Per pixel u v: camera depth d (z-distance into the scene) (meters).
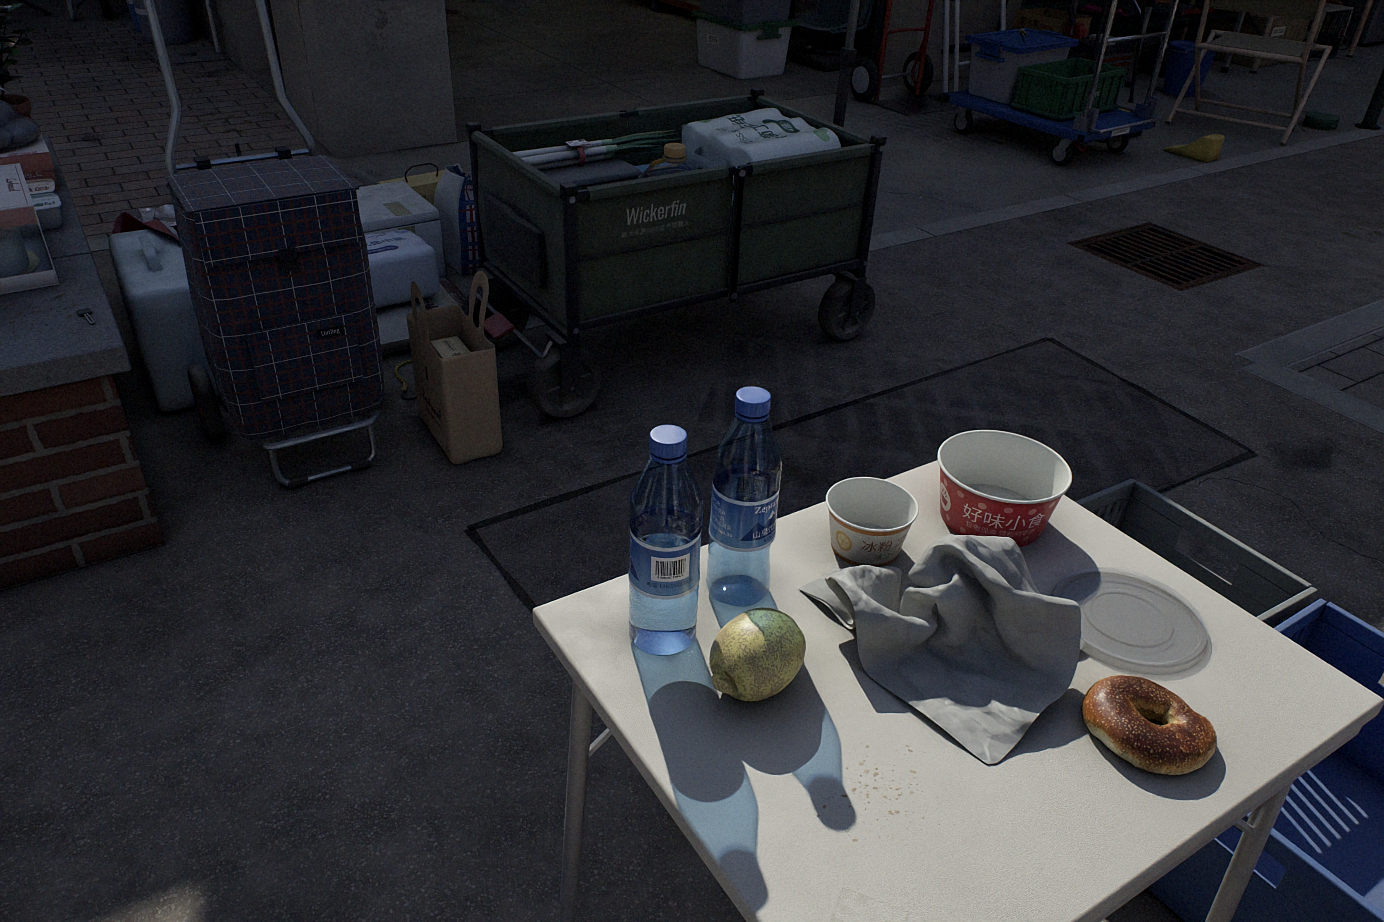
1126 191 3.908
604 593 1.004
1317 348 2.802
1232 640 0.978
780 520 1.116
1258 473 2.261
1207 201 3.850
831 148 2.468
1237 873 1.069
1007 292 3.058
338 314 1.957
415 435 2.270
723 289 2.382
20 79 4.743
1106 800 0.815
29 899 1.306
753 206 2.318
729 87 5.086
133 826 1.402
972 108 4.388
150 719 1.562
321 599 1.804
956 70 4.959
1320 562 1.997
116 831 1.395
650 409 2.402
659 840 1.413
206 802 1.439
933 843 0.775
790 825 0.784
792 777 0.823
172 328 2.213
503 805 1.453
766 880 0.744
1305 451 2.347
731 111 2.737
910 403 2.468
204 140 4.050
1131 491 1.791
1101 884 0.751
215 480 2.098
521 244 2.235
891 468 2.223
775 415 2.399
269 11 4.937
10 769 1.475
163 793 1.449
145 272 2.245
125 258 2.302
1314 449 2.356
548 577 1.875
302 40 3.888
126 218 2.654
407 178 3.135
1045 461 1.131
